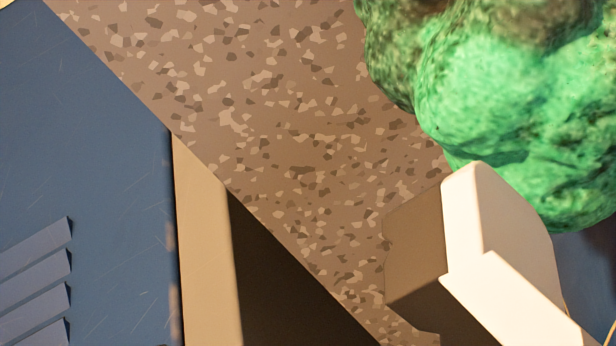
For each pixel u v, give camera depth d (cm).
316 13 25.9
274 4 25.6
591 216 20.2
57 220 43.4
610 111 18.7
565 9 18.0
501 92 18.5
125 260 39.8
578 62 18.4
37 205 44.8
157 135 43.3
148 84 26.6
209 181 39.9
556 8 18.0
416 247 14.6
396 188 29.7
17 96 50.9
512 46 18.2
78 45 50.7
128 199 41.8
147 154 42.9
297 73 27.0
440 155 29.2
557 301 14.7
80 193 43.7
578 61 18.4
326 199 29.7
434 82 18.9
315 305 41.5
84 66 49.3
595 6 18.5
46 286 41.3
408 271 14.4
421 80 19.4
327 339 40.9
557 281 15.1
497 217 14.5
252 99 27.3
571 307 27.4
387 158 29.0
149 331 36.9
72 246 41.9
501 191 15.0
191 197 39.9
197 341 35.4
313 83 27.2
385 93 20.9
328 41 26.5
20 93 50.9
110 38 25.7
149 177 41.9
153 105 27.1
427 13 20.0
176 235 39.5
